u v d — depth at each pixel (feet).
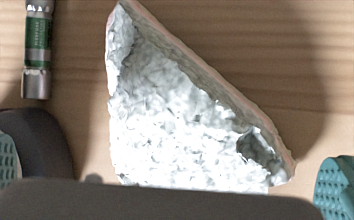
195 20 0.640
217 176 0.538
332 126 0.578
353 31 0.565
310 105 0.587
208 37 0.634
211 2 0.630
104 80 0.696
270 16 0.602
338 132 0.576
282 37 0.597
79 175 0.719
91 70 0.704
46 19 0.696
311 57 0.584
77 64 0.713
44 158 0.660
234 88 0.584
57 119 0.730
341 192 0.386
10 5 0.757
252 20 0.610
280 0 0.596
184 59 0.549
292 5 0.591
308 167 0.591
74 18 0.712
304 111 0.590
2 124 0.663
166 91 0.508
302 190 0.594
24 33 0.748
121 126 0.562
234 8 0.619
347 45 0.568
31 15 0.691
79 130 0.716
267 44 0.604
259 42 0.608
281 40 0.597
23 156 0.650
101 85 0.698
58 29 0.724
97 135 0.704
